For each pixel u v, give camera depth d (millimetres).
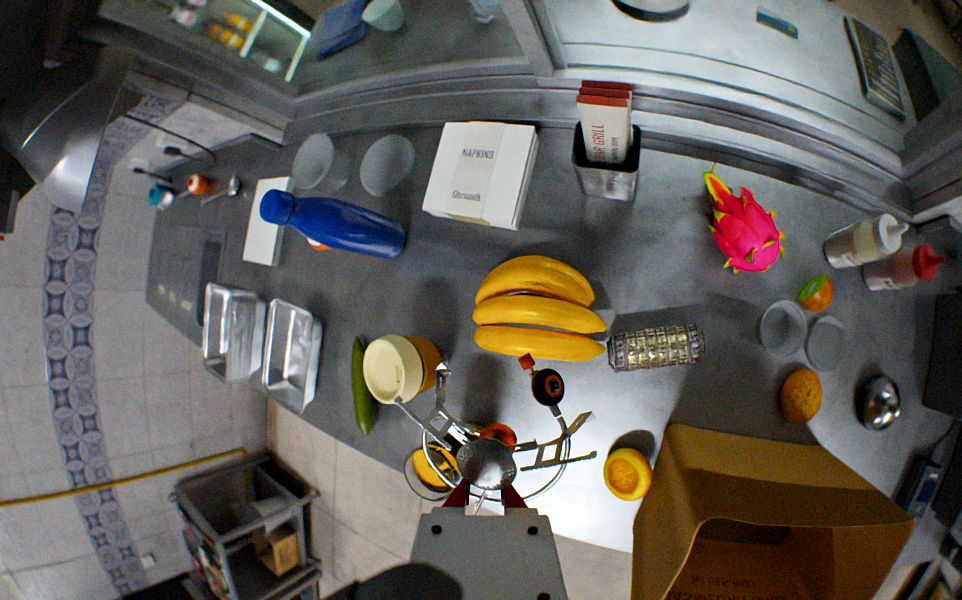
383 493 1713
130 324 1151
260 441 2074
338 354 639
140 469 1198
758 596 243
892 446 253
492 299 438
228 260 817
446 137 502
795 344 351
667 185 422
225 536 1236
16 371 509
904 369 254
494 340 427
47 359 694
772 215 330
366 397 579
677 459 317
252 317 677
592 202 464
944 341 186
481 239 528
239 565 1696
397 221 564
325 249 601
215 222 864
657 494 360
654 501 362
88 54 101
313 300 667
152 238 1181
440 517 188
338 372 640
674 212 420
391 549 1709
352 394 626
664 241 427
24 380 554
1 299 419
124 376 1133
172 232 1032
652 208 432
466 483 247
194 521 1286
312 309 668
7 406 432
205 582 1390
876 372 284
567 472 476
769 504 198
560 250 482
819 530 255
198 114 517
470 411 534
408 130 582
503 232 514
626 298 448
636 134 361
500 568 146
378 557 1751
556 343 408
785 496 206
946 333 182
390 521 1702
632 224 443
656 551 274
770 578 268
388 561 1722
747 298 382
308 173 685
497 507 517
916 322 242
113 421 1060
